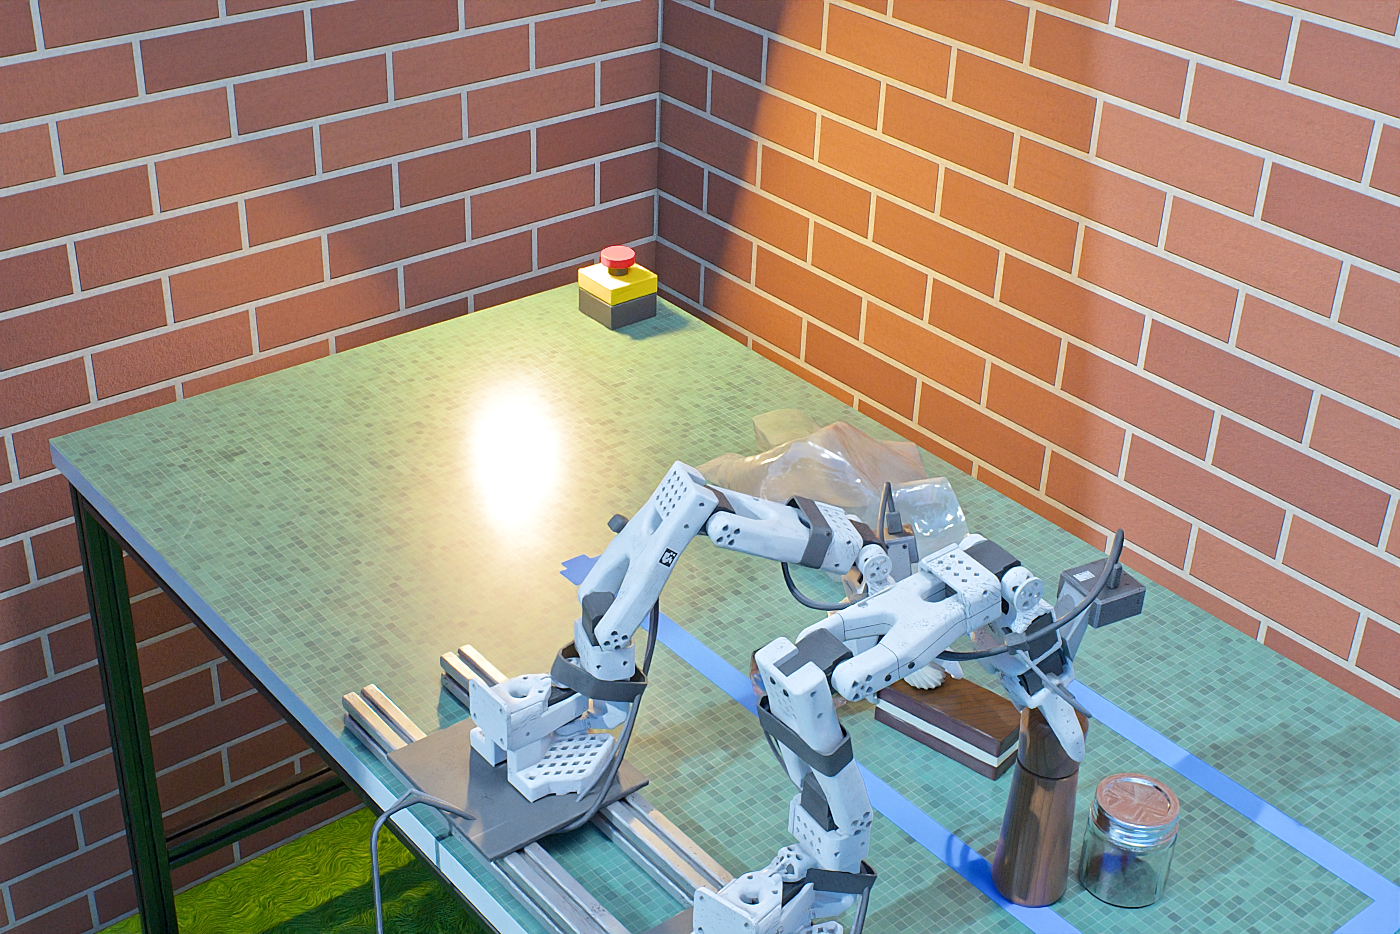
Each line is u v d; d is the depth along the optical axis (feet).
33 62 6.089
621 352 6.983
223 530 5.841
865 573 4.679
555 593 5.594
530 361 6.897
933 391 7.114
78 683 7.226
